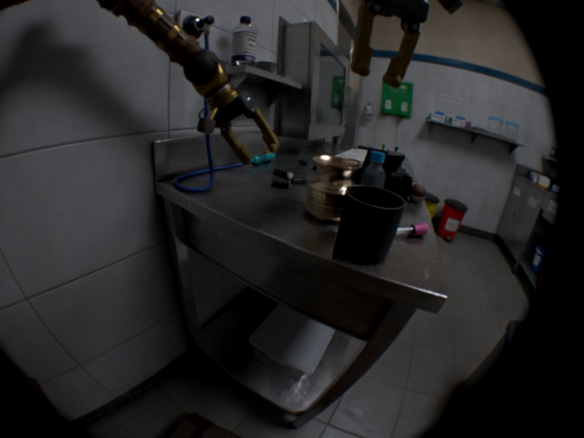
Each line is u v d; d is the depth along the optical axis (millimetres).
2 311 181
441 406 335
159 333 581
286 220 347
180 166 535
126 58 359
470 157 1623
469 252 1404
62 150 301
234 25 569
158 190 488
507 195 1330
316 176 354
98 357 385
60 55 247
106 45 314
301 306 349
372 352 232
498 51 1060
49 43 220
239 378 552
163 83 450
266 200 424
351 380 262
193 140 550
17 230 236
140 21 256
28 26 172
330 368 577
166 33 285
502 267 1048
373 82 2187
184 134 538
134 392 492
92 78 315
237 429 447
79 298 354
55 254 307
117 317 445
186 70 351
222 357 633
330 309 311
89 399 328
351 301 284
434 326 798
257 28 654
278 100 852
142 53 384
